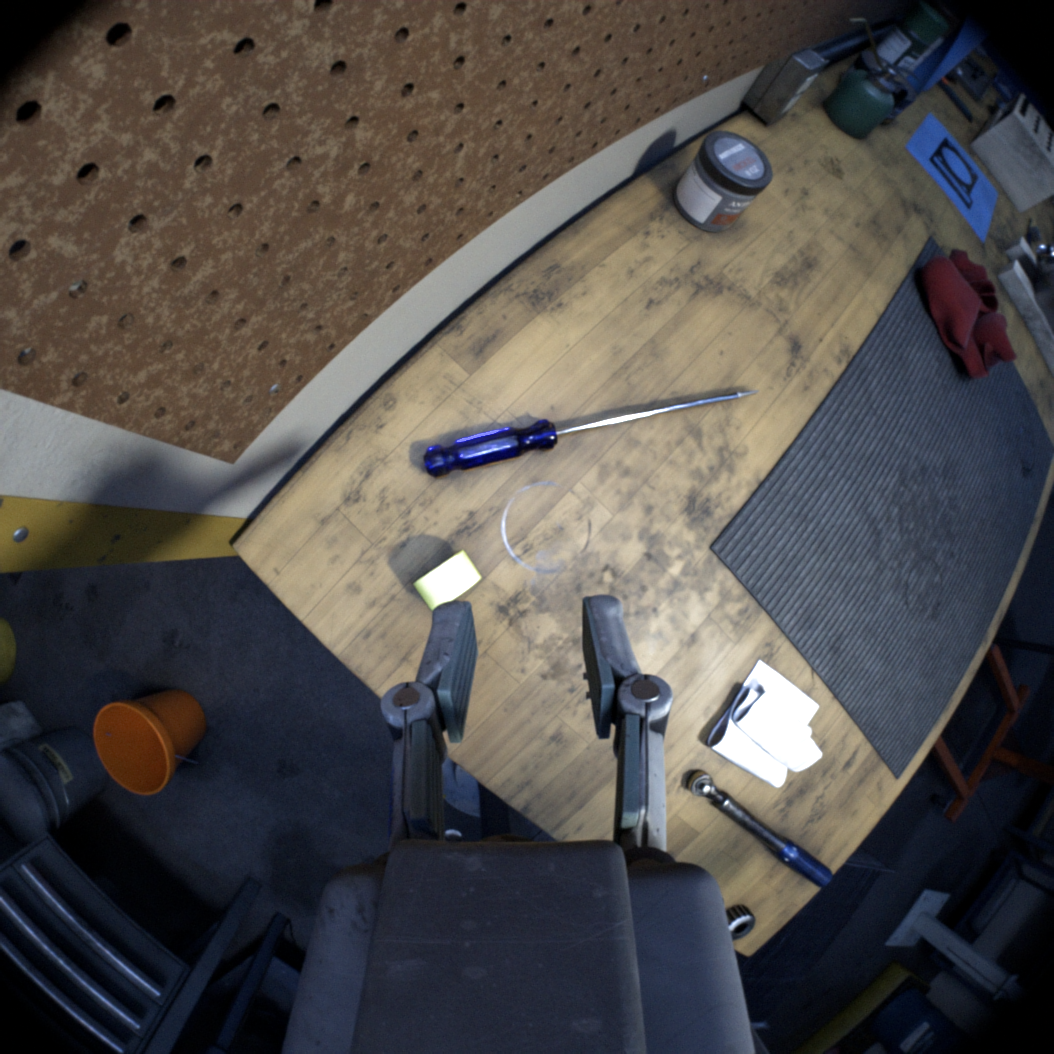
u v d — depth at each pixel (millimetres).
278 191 126
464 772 1159
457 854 53
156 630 1179
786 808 413
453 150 176
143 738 1073
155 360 140
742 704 391
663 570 400
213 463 269
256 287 158
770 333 416
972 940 1404
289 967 1014
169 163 84
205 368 169
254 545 365
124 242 92
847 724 421
